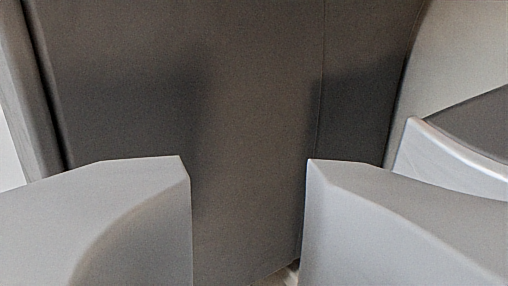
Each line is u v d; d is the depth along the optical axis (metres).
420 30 0.236
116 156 0.233
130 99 0.214
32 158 0.236
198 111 0.230
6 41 0.180
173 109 0.224
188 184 0.059
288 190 0.295
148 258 0.051
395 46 0.239
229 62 0.215
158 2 0.185
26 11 0.176
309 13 0.206
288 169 0.281
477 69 0.217
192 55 0.207
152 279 0.053
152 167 0.070
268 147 0.262
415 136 0.131
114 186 0.058
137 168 0.071
